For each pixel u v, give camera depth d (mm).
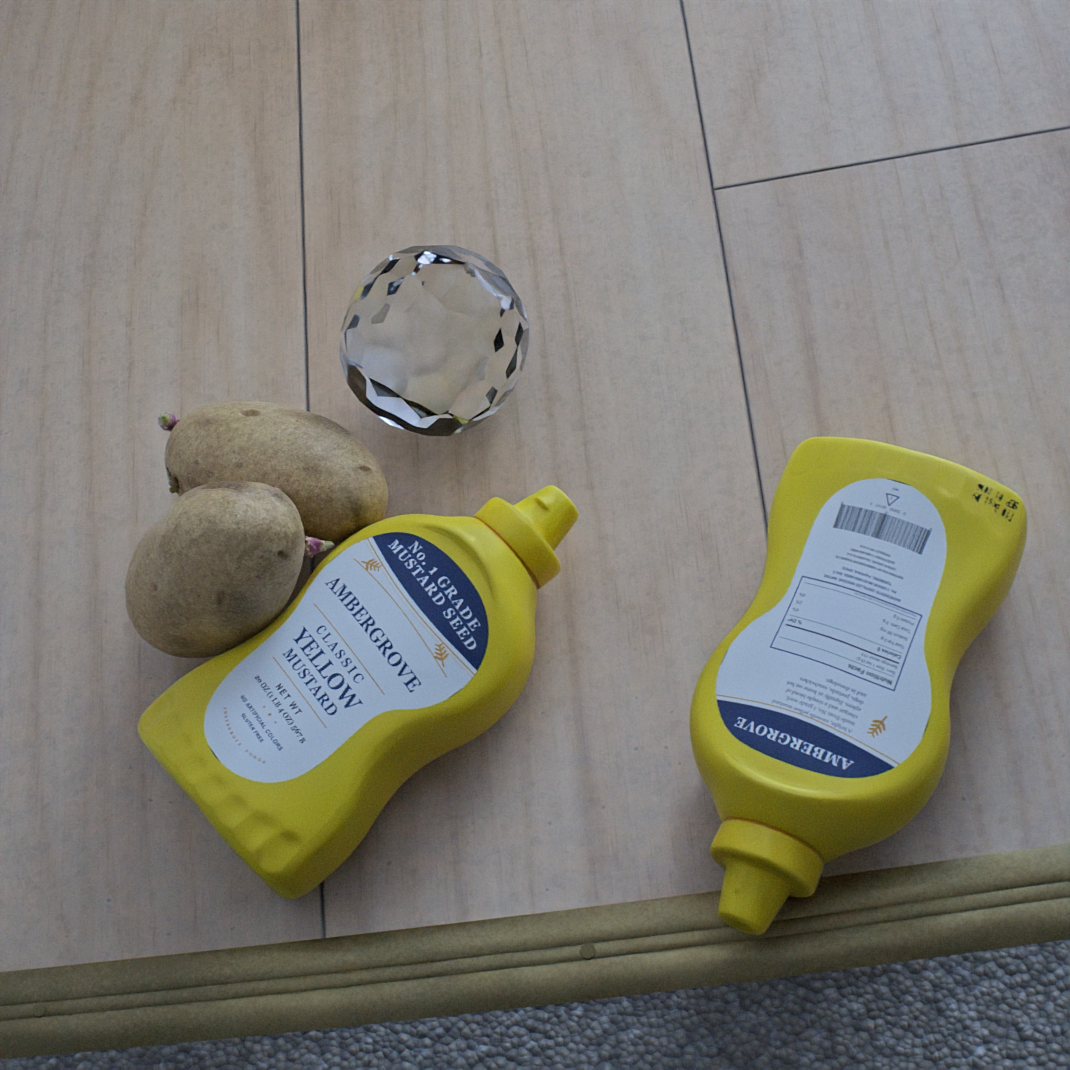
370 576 800
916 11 940
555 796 791
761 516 830
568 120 957
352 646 784
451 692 774
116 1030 782
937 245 874
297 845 758
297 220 966
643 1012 740
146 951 799
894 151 904
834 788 711
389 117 984
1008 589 763
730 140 929
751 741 728
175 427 864
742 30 959
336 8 1029
